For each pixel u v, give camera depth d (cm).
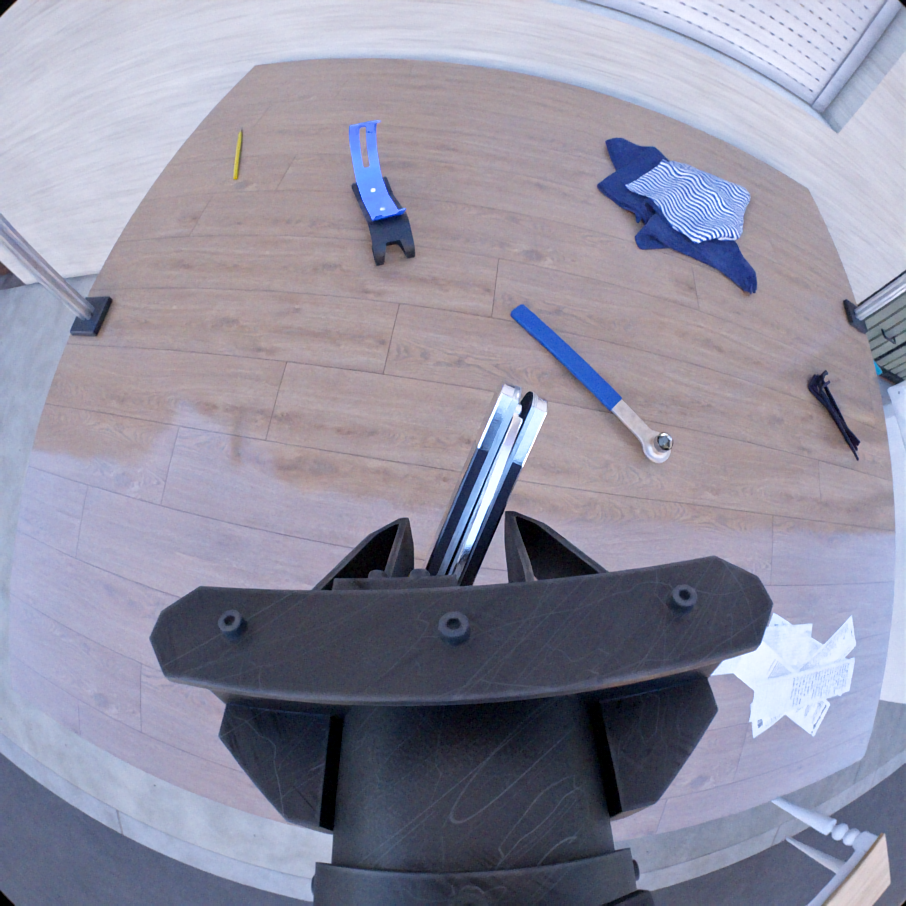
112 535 37.7
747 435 47.7
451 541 13.4
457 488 13.9
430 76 61.6
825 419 50.2
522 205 53.1
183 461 40.7
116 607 35.8
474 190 53.1
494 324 47.7
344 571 11.6
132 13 37.5
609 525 43.2
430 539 41.4
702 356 49.8
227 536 39.4
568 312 49.1
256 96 57.6
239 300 45.9
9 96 39.0
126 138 76.9
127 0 33.0
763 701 39.1
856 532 46.3
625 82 66.5
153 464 40.3
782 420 49.0
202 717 34.2
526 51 63.6
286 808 6.0
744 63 55.4
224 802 31.6
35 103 47.9
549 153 57.1
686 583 6.5
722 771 36.7
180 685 34.8
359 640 6.1
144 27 43.2
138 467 40.0
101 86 55.1
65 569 35.8
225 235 48.2
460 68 63.4
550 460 44.4
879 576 45.0
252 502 40.5
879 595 44.2
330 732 7.6
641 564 42.5
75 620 34.5
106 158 81.8
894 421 61.5
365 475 42.3
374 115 56.7
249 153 52.8
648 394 47.4
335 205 50.6
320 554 40.0
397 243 49.3
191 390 42.7
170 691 34.4
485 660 5.8
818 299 57.0
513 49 63.5
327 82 59.4
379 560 13.0
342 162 53.0
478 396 45.4
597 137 60.0
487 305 48.3
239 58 61.8
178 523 39.1
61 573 35.5
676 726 7.0
